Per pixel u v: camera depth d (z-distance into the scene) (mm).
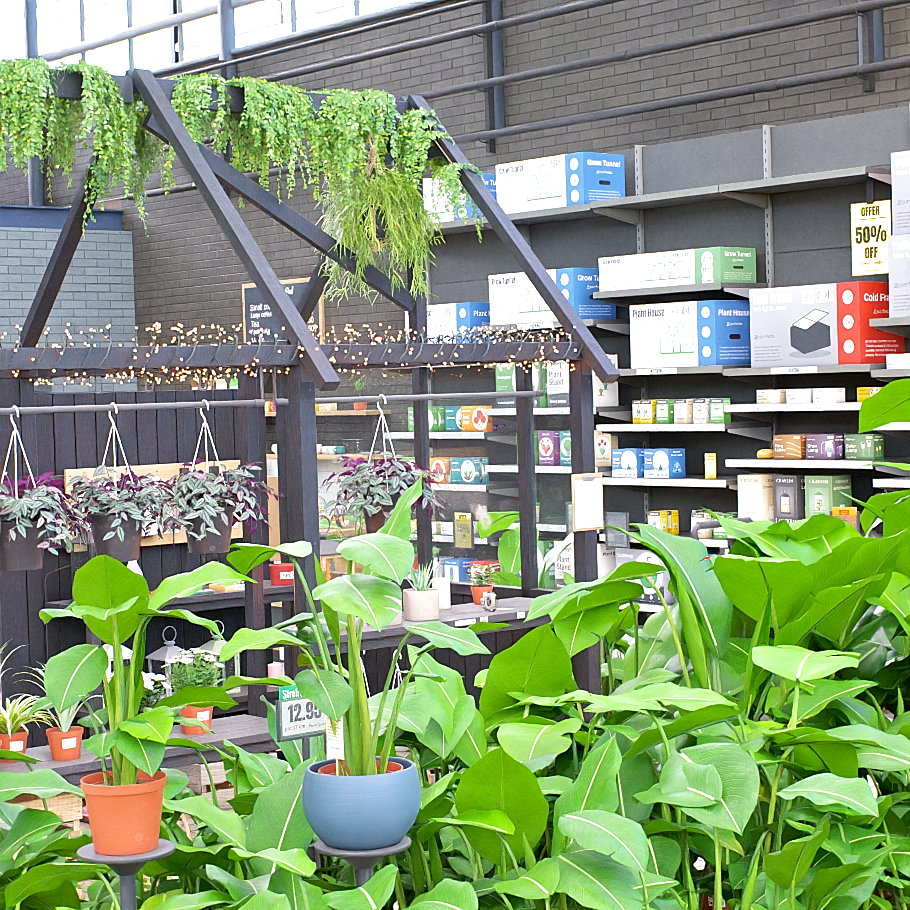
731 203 10975
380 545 3826
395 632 7257
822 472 10576
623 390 11664
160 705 3980
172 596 3954
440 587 7797
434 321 12322
